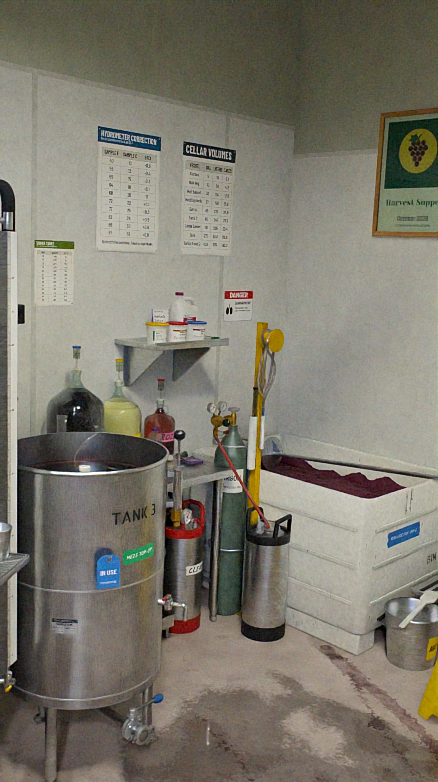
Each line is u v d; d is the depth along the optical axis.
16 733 3.092
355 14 4.435
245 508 4.140
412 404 4.398
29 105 3.525
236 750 3.045
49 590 2.626
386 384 4.502
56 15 3.556
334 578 3.852
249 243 4.655
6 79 3.430
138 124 3.963
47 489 2.575
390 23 4.290
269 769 2.941
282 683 3.537
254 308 4.767
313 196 4.739
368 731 3.205
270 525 3.935
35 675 2.692
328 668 3.684
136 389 4.201
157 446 2.995
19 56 3.458
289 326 4.951
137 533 2.684
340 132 4.570
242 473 4.069
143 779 2.855
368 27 4.385
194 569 3.930
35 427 3.787
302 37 4.695
